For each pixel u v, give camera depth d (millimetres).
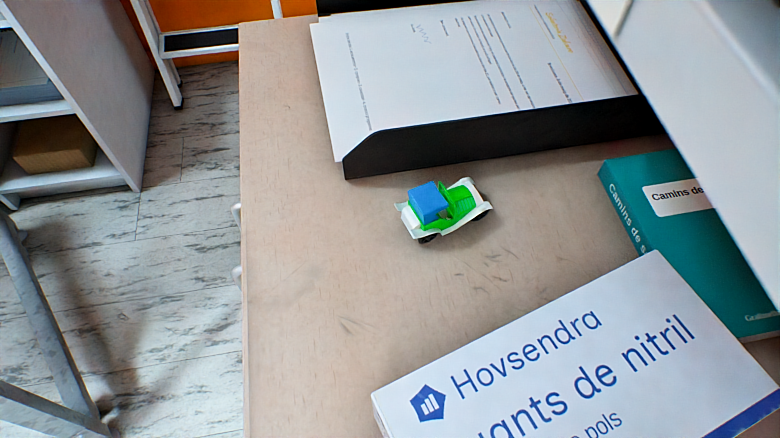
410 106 519
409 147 455
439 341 399
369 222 459
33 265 1450
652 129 499
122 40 1617
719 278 403
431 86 535
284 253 443
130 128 1578
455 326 406
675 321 336
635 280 352
